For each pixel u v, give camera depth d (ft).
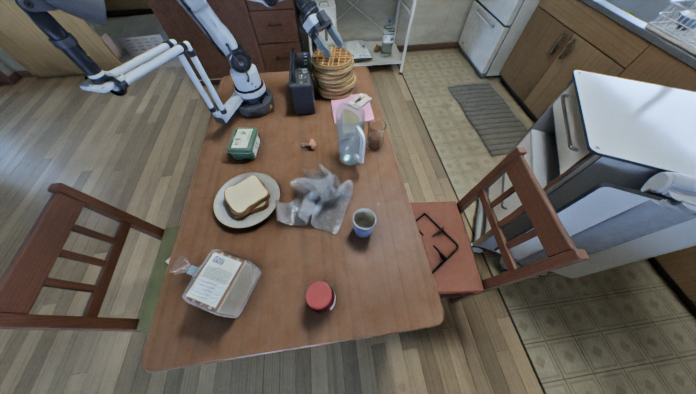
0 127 6.414
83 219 4.920
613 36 4.466
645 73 4.084
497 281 2.699
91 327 2.249
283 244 2.260
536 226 2.260
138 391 3.423
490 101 7.065
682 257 3.887
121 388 3.441
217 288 1.659
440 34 8.371
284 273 2.113
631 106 2.508
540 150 3.354
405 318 1.922
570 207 2.416
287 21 6.178
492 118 6.655
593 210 2.337
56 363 3.598
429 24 8.044
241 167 2.770
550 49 5.699
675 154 2.139
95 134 6.281
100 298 2.385
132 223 2.875
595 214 2.366
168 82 7.573
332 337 1.848
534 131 3.565
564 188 2.645
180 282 2.068
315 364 3.603
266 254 2.206
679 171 2.032
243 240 2.280
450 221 3.371
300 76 3.003
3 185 5.378
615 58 4.473
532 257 3.331
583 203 2.316
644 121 2.380
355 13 7.475
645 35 4.009
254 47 6.594
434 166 5.726
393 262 2.170
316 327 1.885
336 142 2.996
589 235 2.563
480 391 3.436
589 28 4.842
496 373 3.551
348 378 3.513
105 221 4.896
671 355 3.681
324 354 3.672
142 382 3.479
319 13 2.582
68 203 2.284
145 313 2.720
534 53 6.131
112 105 6.937
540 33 5.907
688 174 2.015
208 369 3.565
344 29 7.817
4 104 6.945
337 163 2.808
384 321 1.909
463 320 3.932
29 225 4.841
